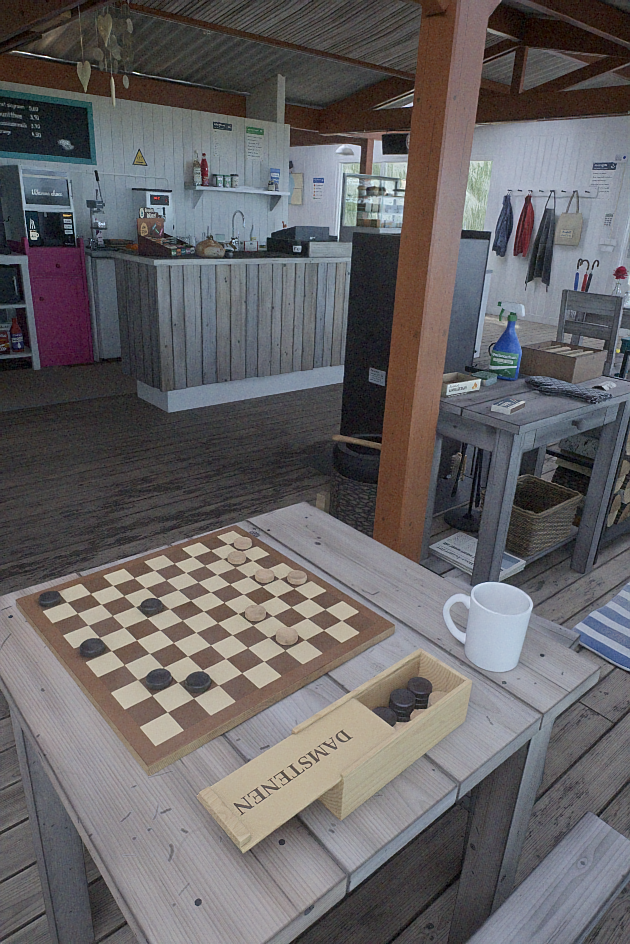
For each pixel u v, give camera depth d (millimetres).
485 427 1963
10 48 3858
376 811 661
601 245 7937
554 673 874
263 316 4433
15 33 3475
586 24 4312
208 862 599
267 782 616
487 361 6292
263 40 5136
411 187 1677
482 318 6099
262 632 899
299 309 4617
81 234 5564
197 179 5949
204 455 3595
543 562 2663
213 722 739
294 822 642
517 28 5384
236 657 847
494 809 981
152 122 5648
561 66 6814
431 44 1540
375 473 2386
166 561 1062
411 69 6097
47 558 2502
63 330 5241
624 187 7587
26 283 4873
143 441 3753
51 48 5418
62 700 781
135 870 588
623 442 2452
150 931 540
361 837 633
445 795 684
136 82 6062
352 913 1298
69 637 868
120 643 862
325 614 946
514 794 942
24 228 4865
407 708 760
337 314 4869
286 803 595
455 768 717
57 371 5113
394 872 1383
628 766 1684
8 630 901
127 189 5693
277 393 4841
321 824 644
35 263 4938
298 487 3251
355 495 2452
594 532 2514
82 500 2990
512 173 8622
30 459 3417
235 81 6511
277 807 591
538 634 954
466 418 2011
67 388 4680
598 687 1964
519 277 8876
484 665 867
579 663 896
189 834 624
